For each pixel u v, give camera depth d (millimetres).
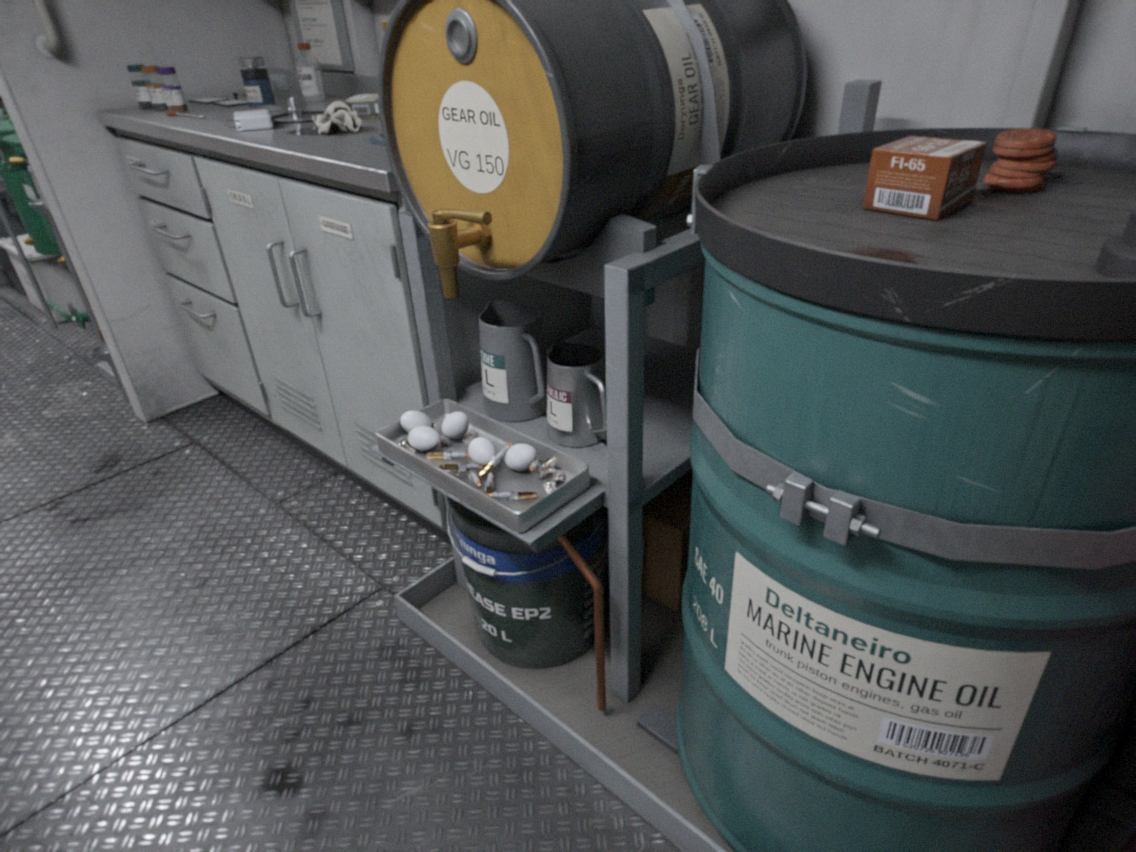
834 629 802
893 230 780
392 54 1031
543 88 875
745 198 922
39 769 1325
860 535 730
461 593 1633
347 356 1619
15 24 1853
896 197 820
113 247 2150
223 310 2009
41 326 3126
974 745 813
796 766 936
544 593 1328
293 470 2102
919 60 1172
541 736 1323
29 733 1390
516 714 1358
